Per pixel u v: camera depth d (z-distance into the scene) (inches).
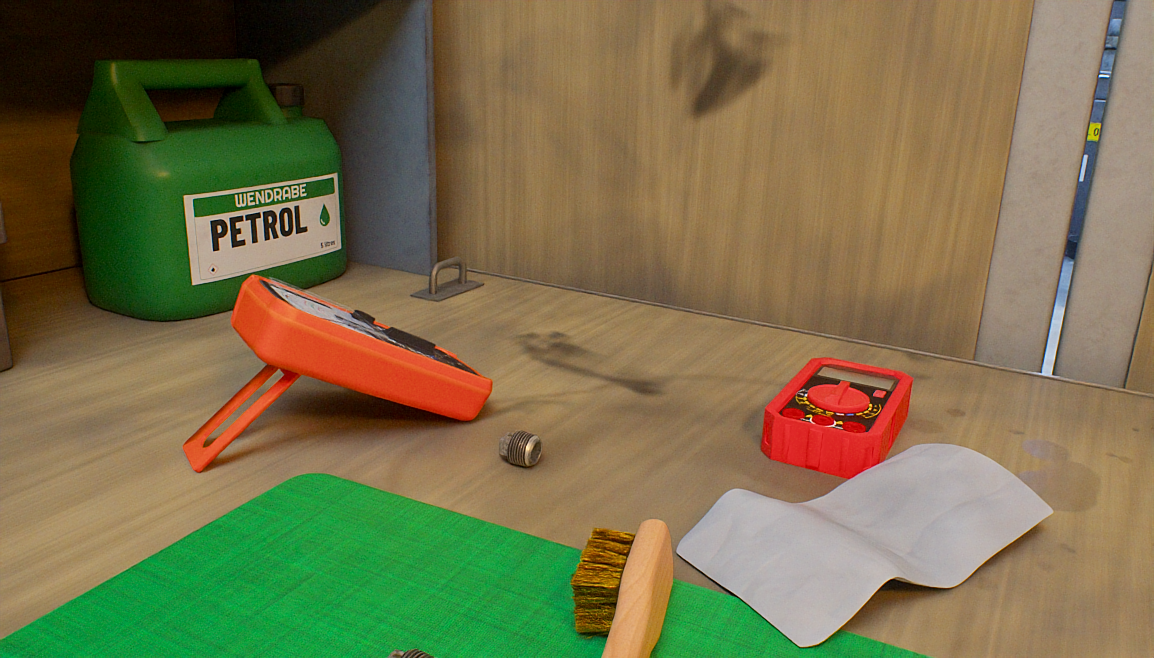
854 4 30.90
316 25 38.56
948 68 29.94
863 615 16.74
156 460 21.72
